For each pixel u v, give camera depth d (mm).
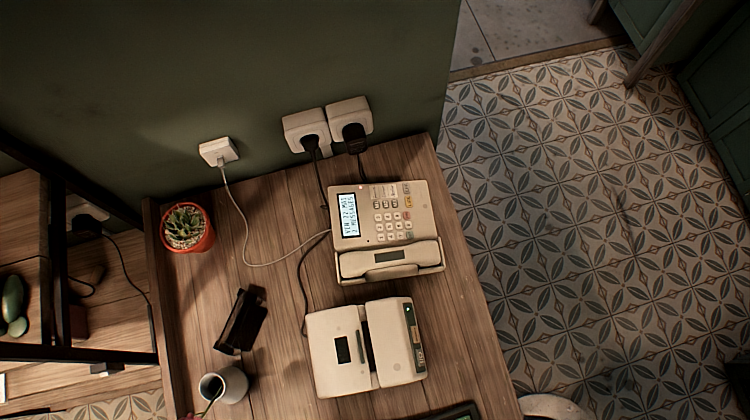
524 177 1914
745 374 1459
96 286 1009
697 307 1679
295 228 937
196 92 698
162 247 932
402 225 887
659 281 1727
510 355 1684
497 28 2181
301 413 818
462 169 1945
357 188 901
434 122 1002
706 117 1816
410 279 887
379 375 718
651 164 1893
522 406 1577
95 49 554
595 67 2074
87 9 494
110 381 1303
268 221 946
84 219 871
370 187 905
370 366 744
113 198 934
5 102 587
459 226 915
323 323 746
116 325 976
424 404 809
